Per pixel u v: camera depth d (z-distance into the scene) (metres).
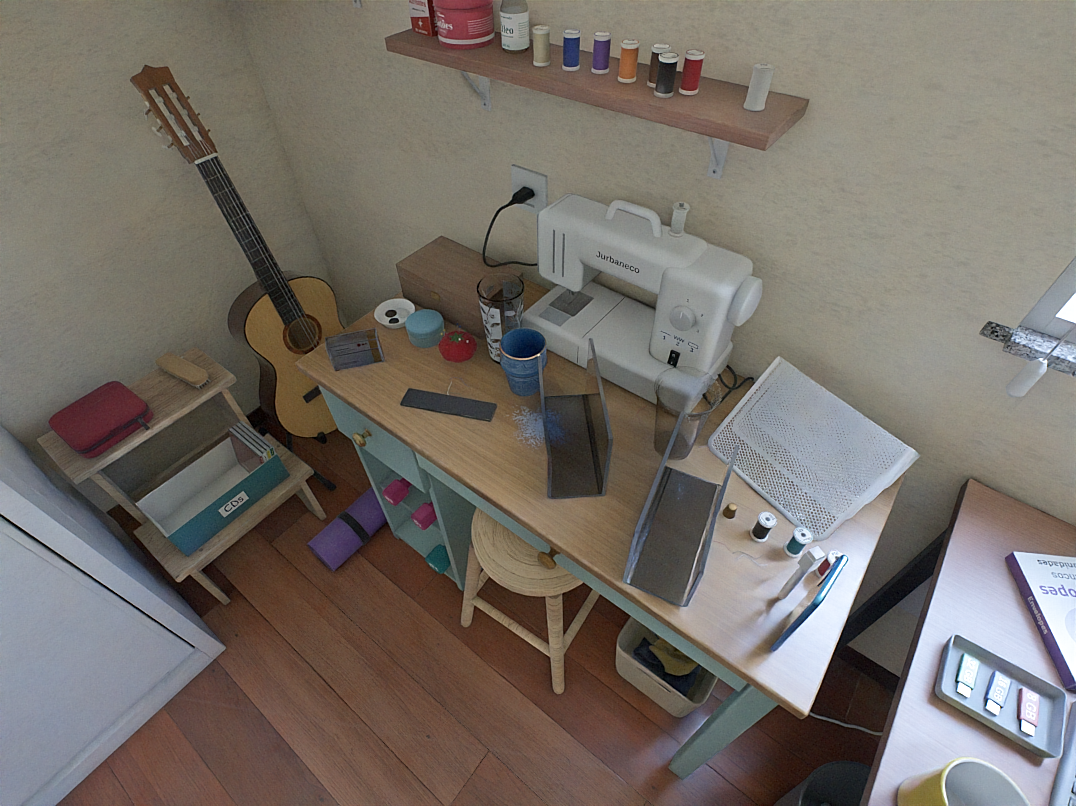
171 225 1.427
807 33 0.660
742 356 1.011
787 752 1.260
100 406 1.271
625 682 1.366
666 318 0.863
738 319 0.804
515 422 0.953
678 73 0.769
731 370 1.015
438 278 1.093
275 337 1.493
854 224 0.756
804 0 0.642
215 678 1.392
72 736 1.196
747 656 0.693
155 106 1.163
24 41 1.070
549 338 1.032
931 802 0.531
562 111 0.933
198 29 1.283
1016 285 0.683
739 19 0.694
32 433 1.390
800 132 0.729
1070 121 0.568
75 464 1.225
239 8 1.309
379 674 1.390
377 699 1.352
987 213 0.657
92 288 1.350
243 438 1.422
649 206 0.941
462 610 1.409
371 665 1.404
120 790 1.240
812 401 0.853
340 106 1.297
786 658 0.690
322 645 1.440
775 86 0.714
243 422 1.458
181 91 1.194
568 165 0.993
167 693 1.343
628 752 1.267
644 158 0.892
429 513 1.317
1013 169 0.618
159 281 1.466
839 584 0.751
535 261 1.204
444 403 0.978
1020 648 0.692
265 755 1.279
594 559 0.783
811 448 0.845
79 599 1.061
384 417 0.967
